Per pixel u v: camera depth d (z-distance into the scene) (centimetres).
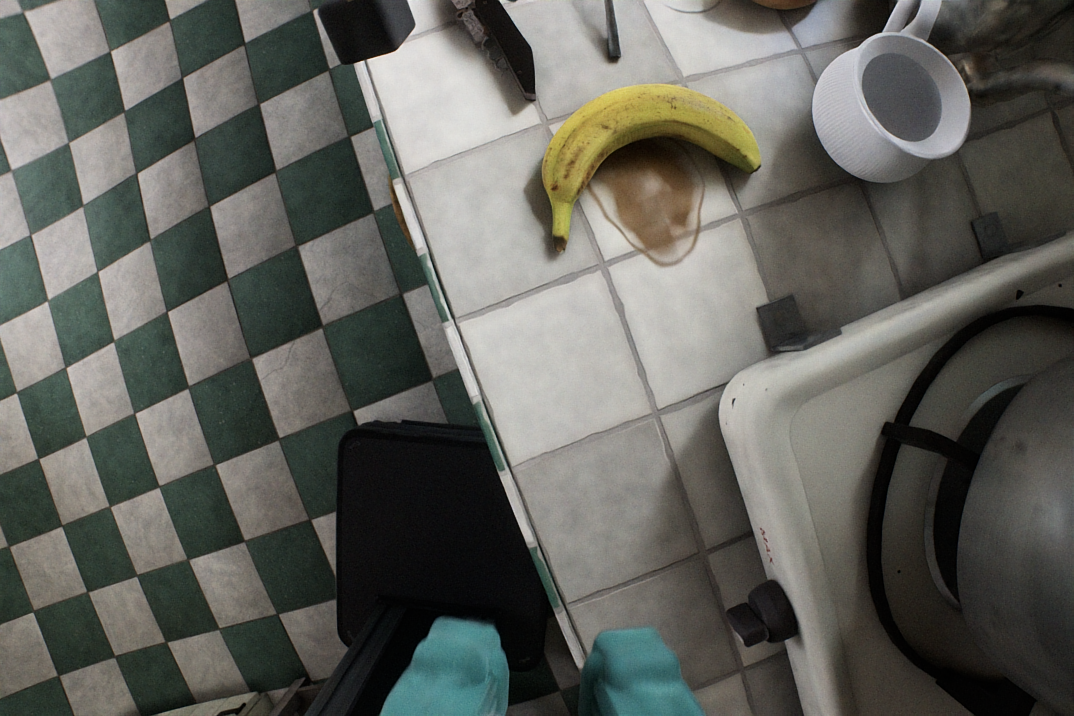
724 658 35.3
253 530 122.4
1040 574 18.0
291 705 111.0
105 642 123.4
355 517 97.1
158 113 122.0
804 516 27.8
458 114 35.2
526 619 96.9
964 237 34.9
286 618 122.5
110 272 122.4
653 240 35.1
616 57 35.0
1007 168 34.8
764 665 35.3
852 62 28.6
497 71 35.2
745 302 35.1
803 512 27.8
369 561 97.2
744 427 28.5
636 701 9.4
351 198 121.5
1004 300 27.6
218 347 122.2
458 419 121.6
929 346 27.9
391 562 97.1
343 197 121.6
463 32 35.2
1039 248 28.9
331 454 122.0
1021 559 18.8
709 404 35.2
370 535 97.1
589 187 35.1
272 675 122.7
